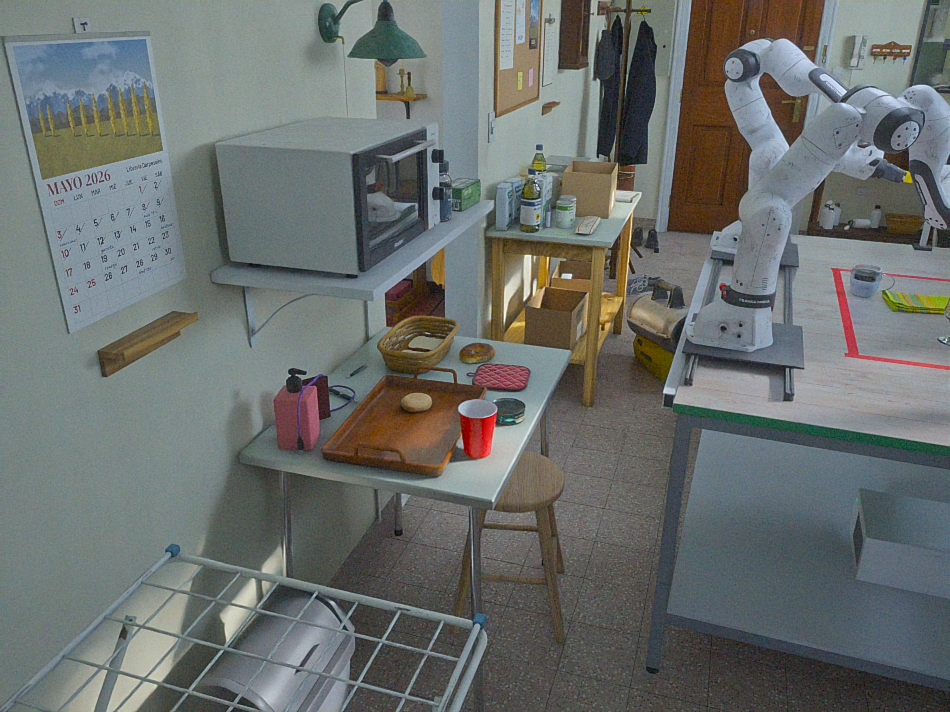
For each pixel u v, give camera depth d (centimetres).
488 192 337.5
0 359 114.3
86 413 131.8
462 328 350.4
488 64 314.4
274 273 157.6
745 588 212.6
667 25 560.2
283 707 151.4
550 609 223.5
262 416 185.4
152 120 137.1
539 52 384.4
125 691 150.8
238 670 151.8
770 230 184.5
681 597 209.2
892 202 578.9
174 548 120.7
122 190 132.5
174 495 157.3
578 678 213.3
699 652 222.2
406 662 218.2
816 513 244.4
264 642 158.5
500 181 353.0
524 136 383.1
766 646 199.0
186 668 169.1
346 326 222.1
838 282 260.4
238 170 150.5
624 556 260.8
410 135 163.9
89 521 135.7
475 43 300.3
